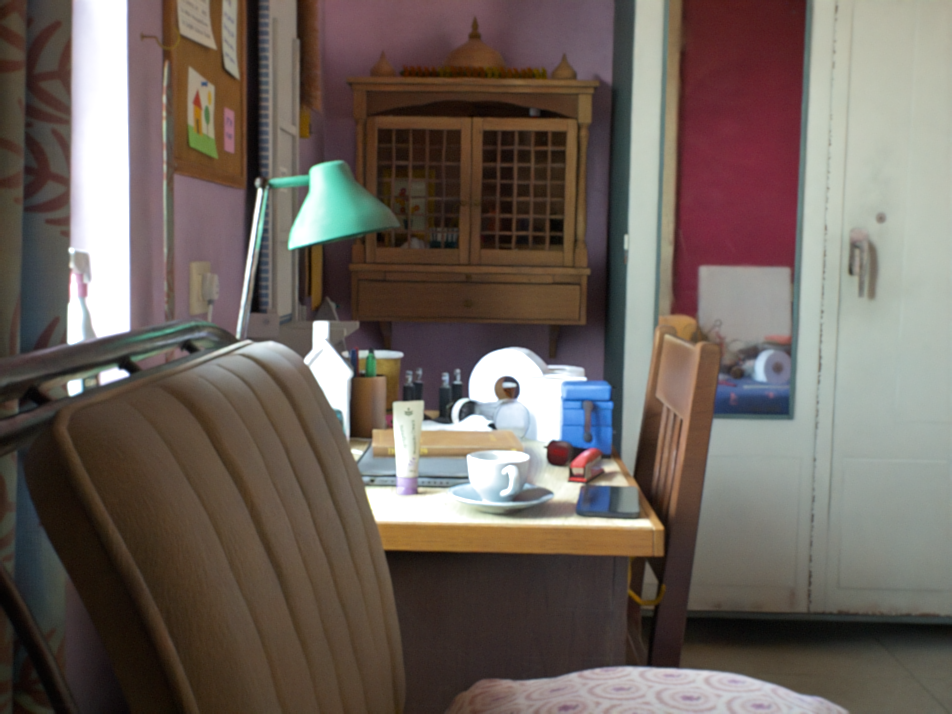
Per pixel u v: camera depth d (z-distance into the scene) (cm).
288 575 77.1
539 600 139.0
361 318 314.1
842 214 284.9
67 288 101.2
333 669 83.2
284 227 252.4
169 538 59.7
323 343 181.2
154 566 58.8
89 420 61.6
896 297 286.9
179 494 62.7
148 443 63.0
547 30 338.7
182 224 189.7
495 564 138.7
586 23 338.2
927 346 287.5
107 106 160.2
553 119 308.1
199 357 101.7
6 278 92.7
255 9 243.2
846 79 281.9
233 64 217.3
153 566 58.8
